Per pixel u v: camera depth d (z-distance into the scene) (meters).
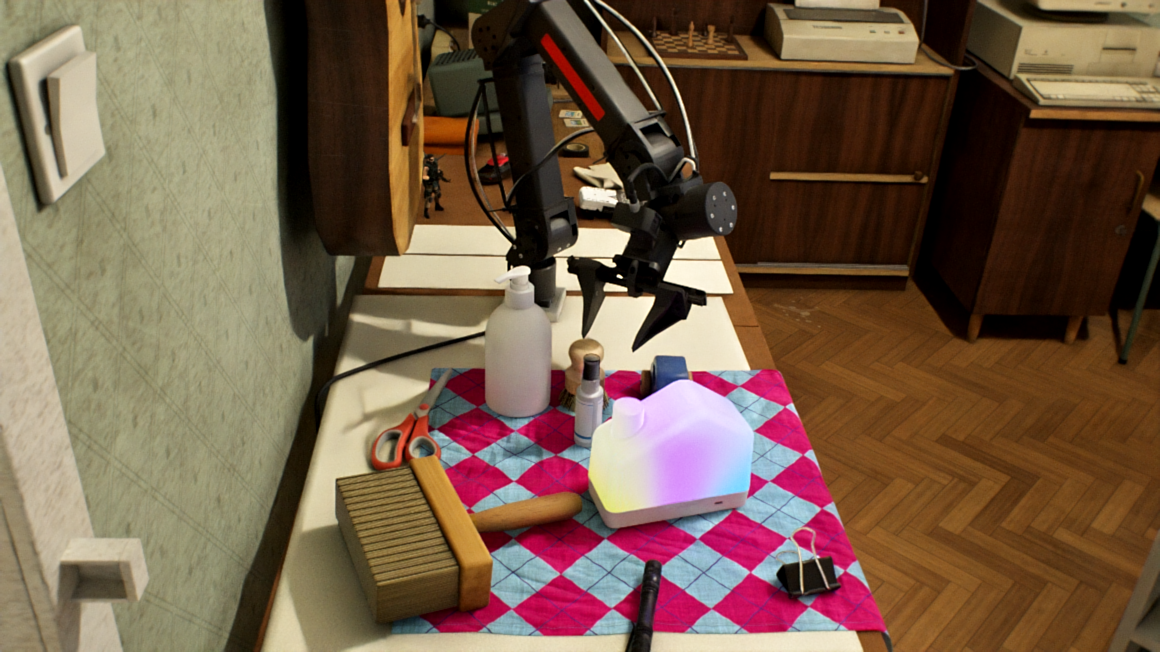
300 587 0.948
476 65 2.064
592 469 1.057
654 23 2.990
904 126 3.028
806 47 2.883
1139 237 3.578
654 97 1.215
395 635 0.902
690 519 1.055
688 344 1.368
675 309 1.170
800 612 0.947
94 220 0.634
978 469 2.486
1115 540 2.278
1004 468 2.494
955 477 2.454
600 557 0.997
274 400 1.111
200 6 0.835
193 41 0.819
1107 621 2.059
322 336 1.376
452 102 2.104
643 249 1.174
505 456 1.132
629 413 1.002
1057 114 2.601
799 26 2.898
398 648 0.889
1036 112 2.596
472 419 1.189
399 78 1.164
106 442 0.658
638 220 1.112
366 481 0.995
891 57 2.907
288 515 1.188
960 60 2.910
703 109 2.960
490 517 0.990
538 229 1.336
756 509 1.073
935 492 2.400
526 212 1.350
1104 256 2.847
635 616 0.933
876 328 3.083
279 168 1.116
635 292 1.181
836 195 3.129
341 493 0.976
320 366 1.365
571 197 1.357
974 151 2.918
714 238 1.672
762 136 3.008
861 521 2.297
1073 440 2.611
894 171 3.097
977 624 2.036
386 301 1.436
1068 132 2.660
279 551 1.146
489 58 1.266
